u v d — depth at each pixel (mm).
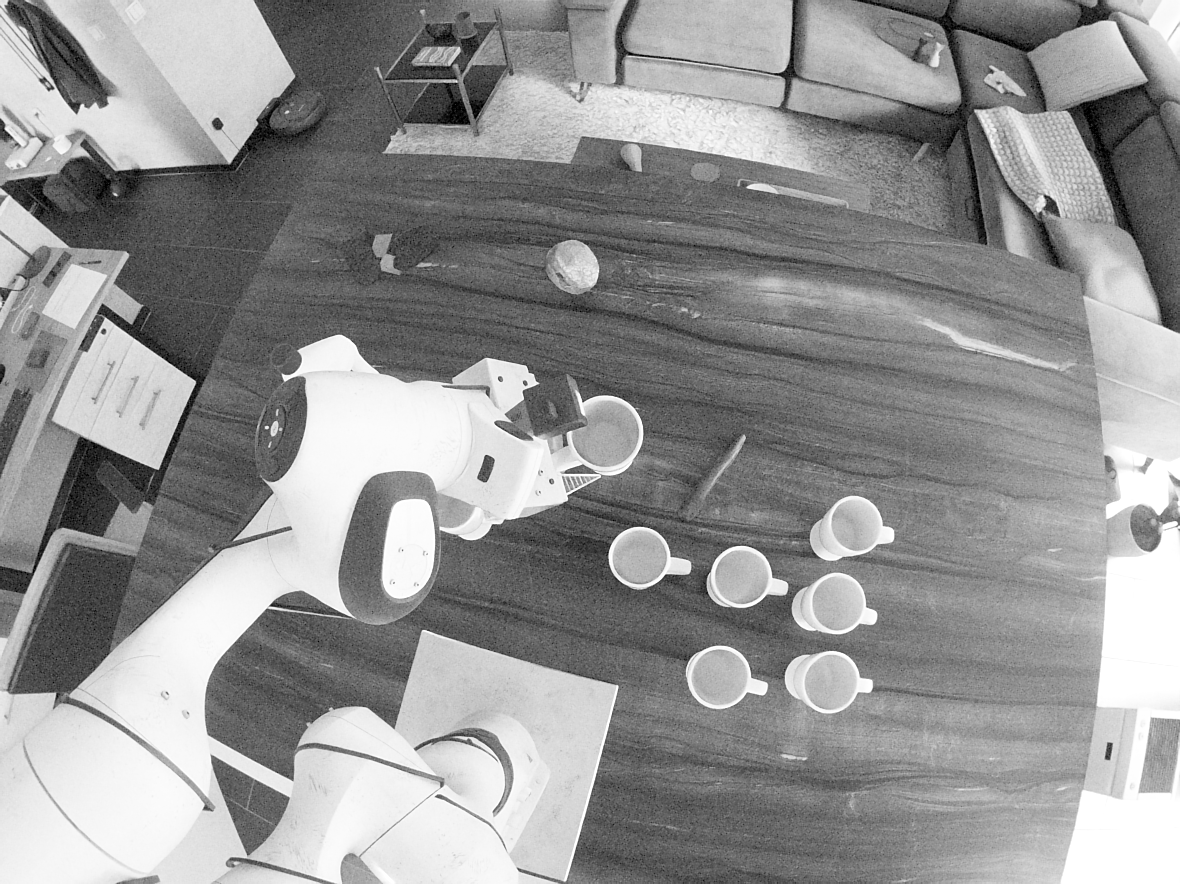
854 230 1033
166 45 1910
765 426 913
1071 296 939
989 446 858
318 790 405
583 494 905
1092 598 742
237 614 381
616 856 709
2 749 1365
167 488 989
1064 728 678
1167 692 1322
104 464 1290
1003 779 669
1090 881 1147
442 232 1124
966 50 1882
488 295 1055
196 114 2246
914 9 1996
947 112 1875
